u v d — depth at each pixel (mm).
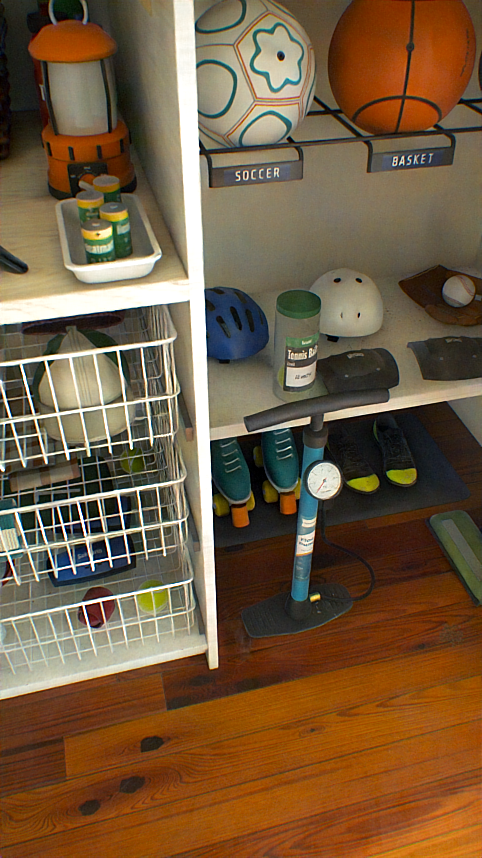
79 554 1423
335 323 1447
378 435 1860
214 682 1363
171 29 647
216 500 1657
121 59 1133
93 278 766
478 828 1162
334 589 1522
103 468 1624
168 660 1396
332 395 1106
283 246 1618
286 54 978
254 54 964
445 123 1522
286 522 1675
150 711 1317
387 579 1556
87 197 810
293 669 1385
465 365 1396
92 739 1276
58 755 1253
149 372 1385
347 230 1634
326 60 1372
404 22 996
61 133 905
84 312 781
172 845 1141
